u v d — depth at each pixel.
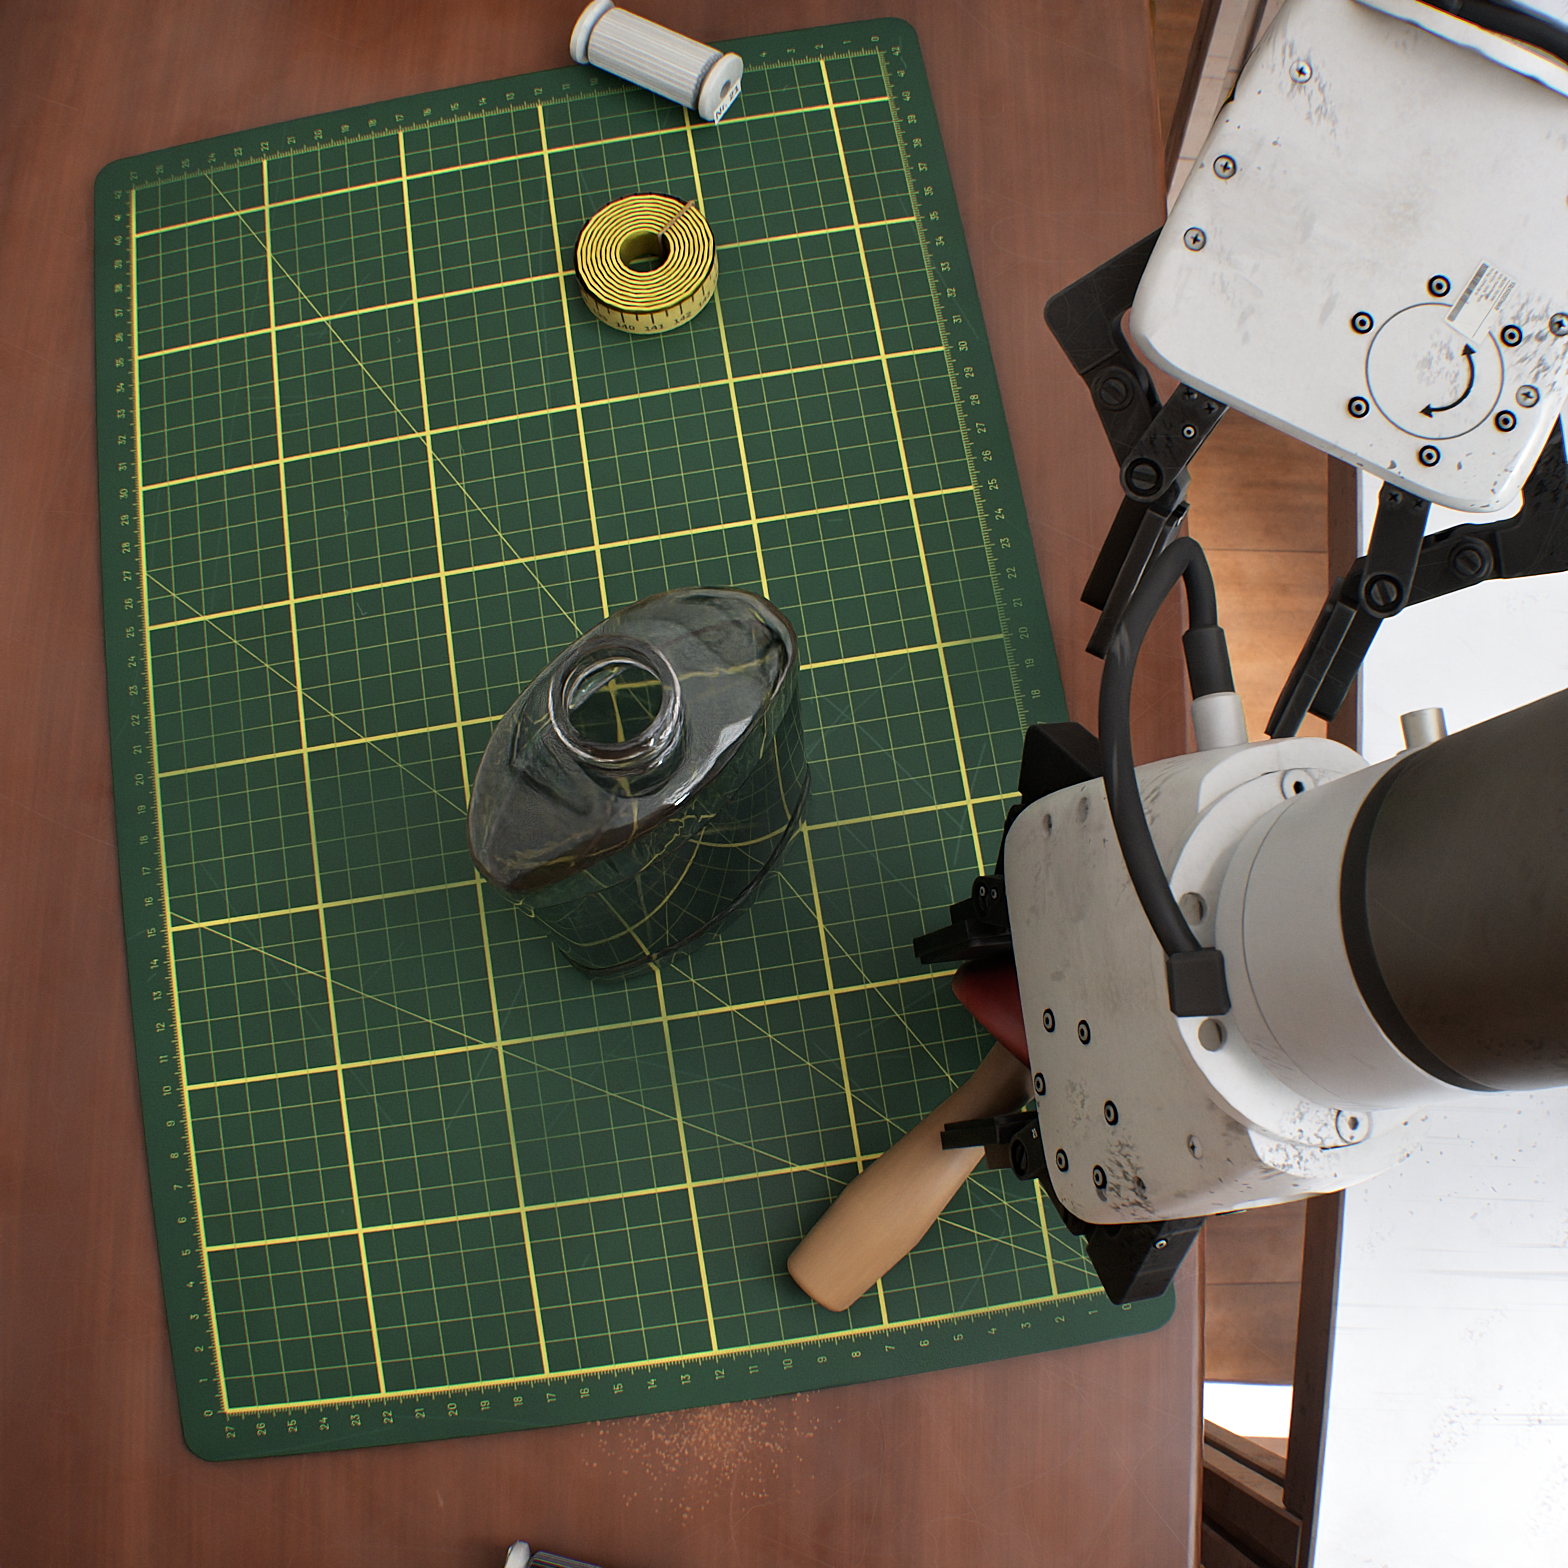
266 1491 0.540
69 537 0.615
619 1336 0.544
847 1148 0.554
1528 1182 0.545
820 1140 0.555
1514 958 0.268
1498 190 0.381
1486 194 0.382
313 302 0.627
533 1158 0.557
